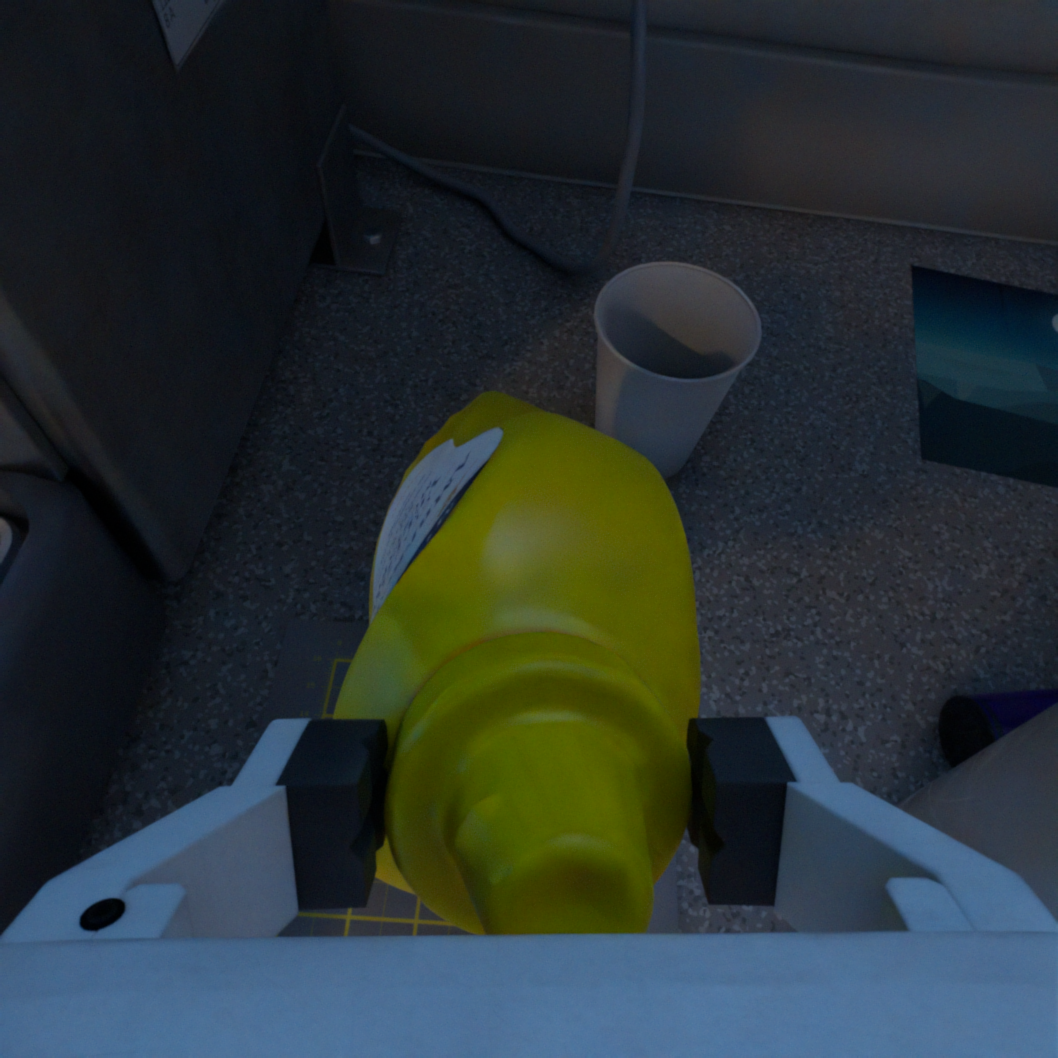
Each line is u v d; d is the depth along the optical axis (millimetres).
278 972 56
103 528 271
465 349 463
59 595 246
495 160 546
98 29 232
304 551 384
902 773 349
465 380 451
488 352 463
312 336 459
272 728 103
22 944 60
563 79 495
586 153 535
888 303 512
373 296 480
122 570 283
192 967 57
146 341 278
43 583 241
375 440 423
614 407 377
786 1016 53
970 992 55
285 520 393
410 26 477
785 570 400
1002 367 488
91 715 273
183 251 297
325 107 434
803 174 532
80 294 237
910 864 79
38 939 69
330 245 495
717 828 95
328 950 59
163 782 324
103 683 278
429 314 476
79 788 271
